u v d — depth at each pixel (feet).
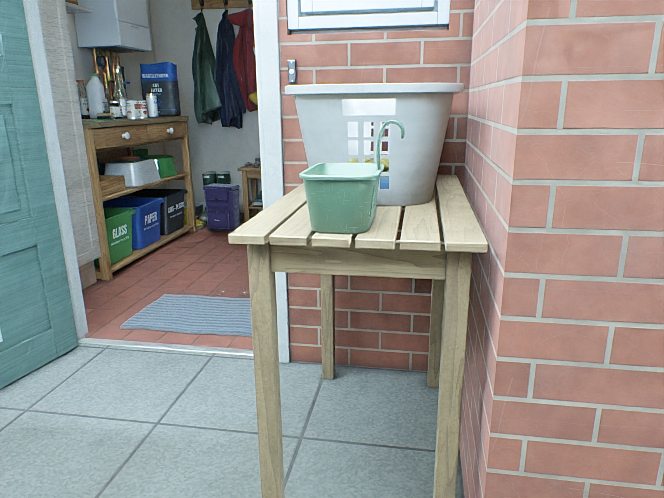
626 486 2.934
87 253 8.751
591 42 2.349
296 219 3.370
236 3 13.081
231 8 13.192
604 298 2.660
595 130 2.447
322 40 5.274
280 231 3.060
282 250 3.153
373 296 5.959
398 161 3.613
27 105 5.803
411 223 3.226
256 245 3.138
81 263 8.605
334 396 5.624
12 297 5.874
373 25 5.184
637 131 2.418
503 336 2.809
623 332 2.692
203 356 6.544
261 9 5.247
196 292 8.763
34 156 5.942
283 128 5.594
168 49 13.757
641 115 2.397
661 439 2.820
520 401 2.899
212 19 13.348
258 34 5.365
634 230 2.543
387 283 5.886
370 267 3.088
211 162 14.432
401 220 5.655
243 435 4.980
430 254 3.003
